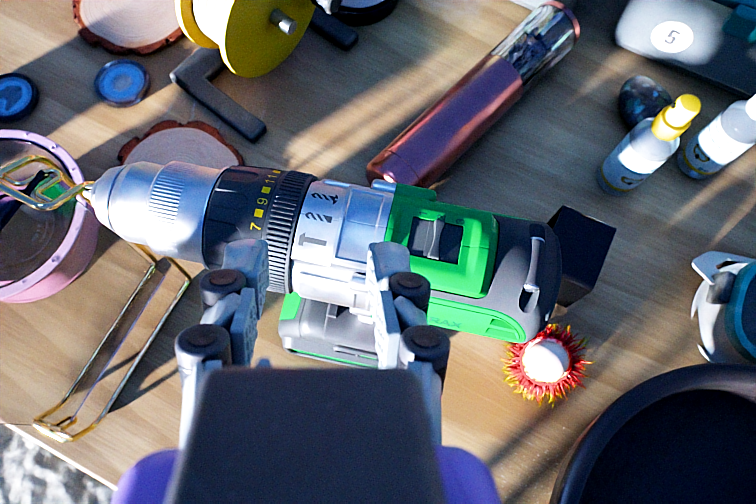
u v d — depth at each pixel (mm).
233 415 69
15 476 1080
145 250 425
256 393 73
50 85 505
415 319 147
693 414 380
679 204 483
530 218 475
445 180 485
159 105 501
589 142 501
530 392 429
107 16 522
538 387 414
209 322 143
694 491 393
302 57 521
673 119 389
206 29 439
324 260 228
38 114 495
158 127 486
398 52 526
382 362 149
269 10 434
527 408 425
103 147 486
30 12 529
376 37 531
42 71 509
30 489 1073
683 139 504
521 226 233
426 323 153
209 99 490
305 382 75
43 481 1079
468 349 438
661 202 483
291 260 231
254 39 442
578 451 328
